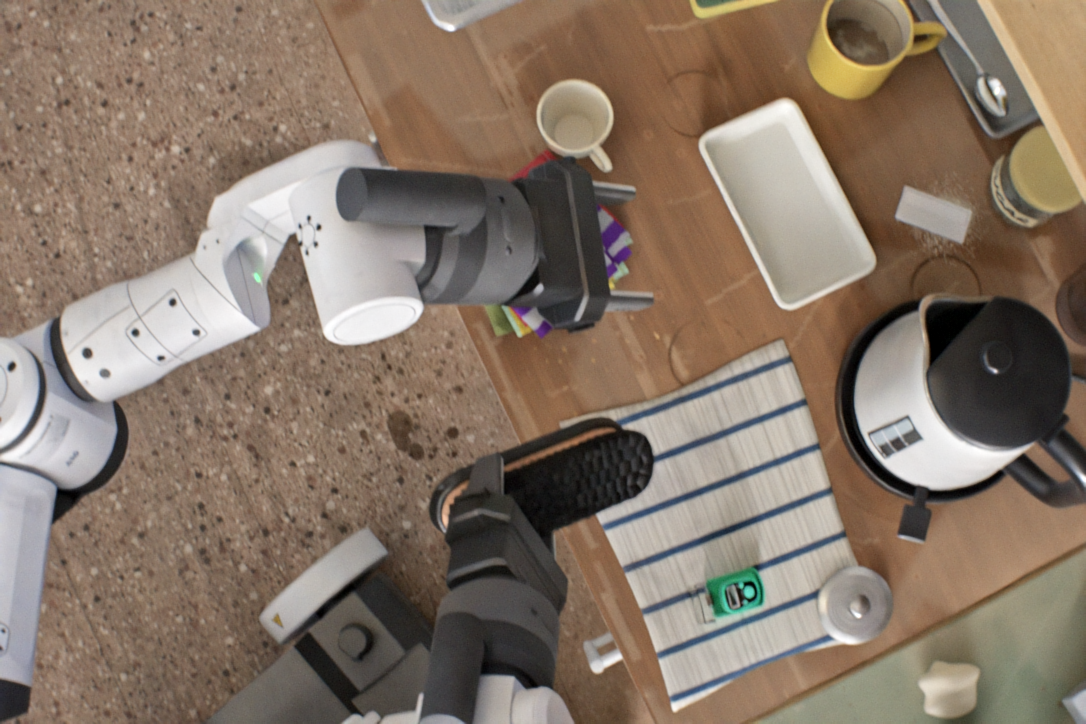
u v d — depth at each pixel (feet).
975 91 4.553
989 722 4.868
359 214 3.111
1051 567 4.951
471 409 7.442
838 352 4.497
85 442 3.414
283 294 7.515
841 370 4.432
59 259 7.540
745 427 4.465
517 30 4.624
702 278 4.525
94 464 3.472
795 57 4.613
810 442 4.459
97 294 3.373
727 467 4.450
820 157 4.489
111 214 7.569
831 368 4.491
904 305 4.440
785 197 4.546
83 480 3.488
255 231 3.356
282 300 7.511
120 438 3.536
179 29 7.694
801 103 4.594
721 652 4.382
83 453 3.422
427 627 6.851
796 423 4.466
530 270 3.548
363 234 3.207
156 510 7.380
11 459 3.292
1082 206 4.554
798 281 4.514
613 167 4.568
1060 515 4.433
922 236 4.542
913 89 4.601
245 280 3.368
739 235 4.542
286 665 6.737
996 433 3.739
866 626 4.365
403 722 3.336
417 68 4.609
